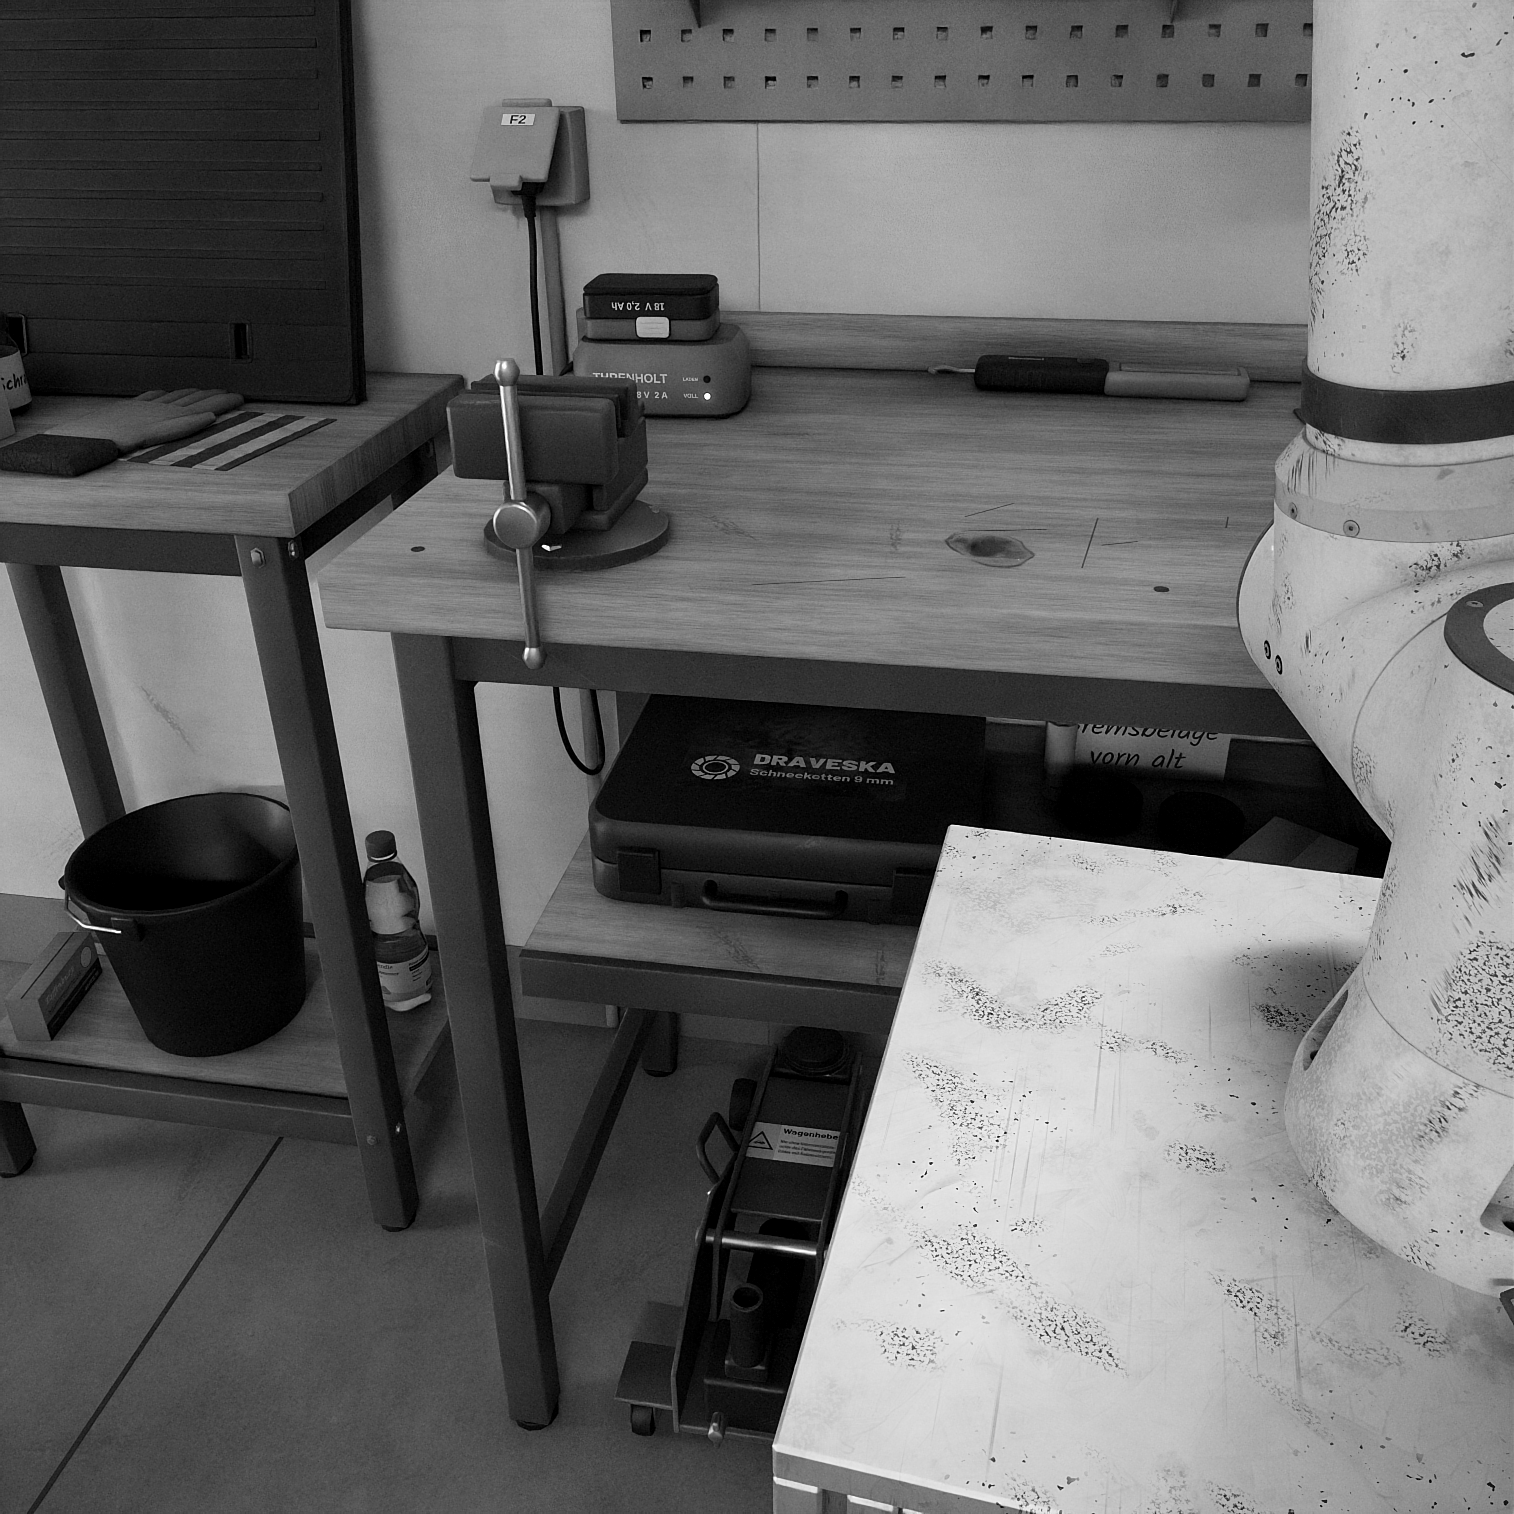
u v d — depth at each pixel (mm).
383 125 1347
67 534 1199
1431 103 453
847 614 840
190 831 1650
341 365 1322
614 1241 1531
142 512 1137
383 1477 1290
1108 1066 581
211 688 1700
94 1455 1313
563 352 1404
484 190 1359
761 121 1284
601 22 1269
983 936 662
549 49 1288
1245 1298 478
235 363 1339
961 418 1192
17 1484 1289
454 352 1442
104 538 1194
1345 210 489
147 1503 1271
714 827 1147
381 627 903
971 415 1200
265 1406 1357
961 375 1325
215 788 1773
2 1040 1596
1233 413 1195
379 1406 1355
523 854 1735
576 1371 1387
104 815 1730
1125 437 1136
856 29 1234
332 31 1251
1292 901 684
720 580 871
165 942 1460
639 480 965
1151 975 634
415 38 1304
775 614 848
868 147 1278
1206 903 683
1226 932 662
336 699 1675
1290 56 1173
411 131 1345
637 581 872
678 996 1120
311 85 1265
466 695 979
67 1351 1415
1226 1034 598
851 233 1316
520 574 842
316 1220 1562
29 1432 1335
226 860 1672
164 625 1669
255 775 1752
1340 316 507
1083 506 986
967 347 1322
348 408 1325
